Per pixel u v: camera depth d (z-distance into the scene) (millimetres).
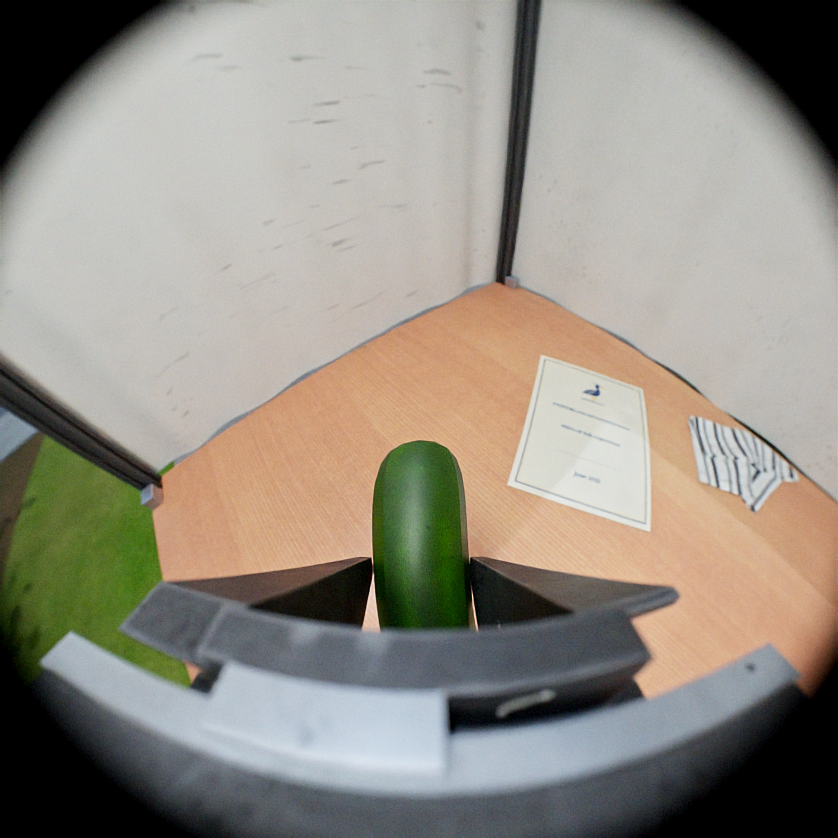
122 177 143
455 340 518
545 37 234
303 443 390
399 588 93
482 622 81
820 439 233
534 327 539
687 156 229
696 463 316
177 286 248
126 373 251
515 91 313
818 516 216
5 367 131
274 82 169
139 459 326
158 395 301
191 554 280
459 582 97
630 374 444
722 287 293
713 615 189
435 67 240
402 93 254
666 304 392
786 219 173
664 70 172
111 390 247
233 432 410
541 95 314
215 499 334
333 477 354
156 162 157
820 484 242
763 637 155
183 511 320
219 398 388
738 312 289
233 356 359
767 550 214
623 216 362
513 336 520
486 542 292
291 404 441
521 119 346
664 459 330
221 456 381
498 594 65
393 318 550
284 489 344
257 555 286
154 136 141
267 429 410
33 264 123
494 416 402
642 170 288
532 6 192
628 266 414
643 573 241
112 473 264
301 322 414
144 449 327
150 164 154
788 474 262
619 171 316
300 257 340
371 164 313
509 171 442
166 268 227
